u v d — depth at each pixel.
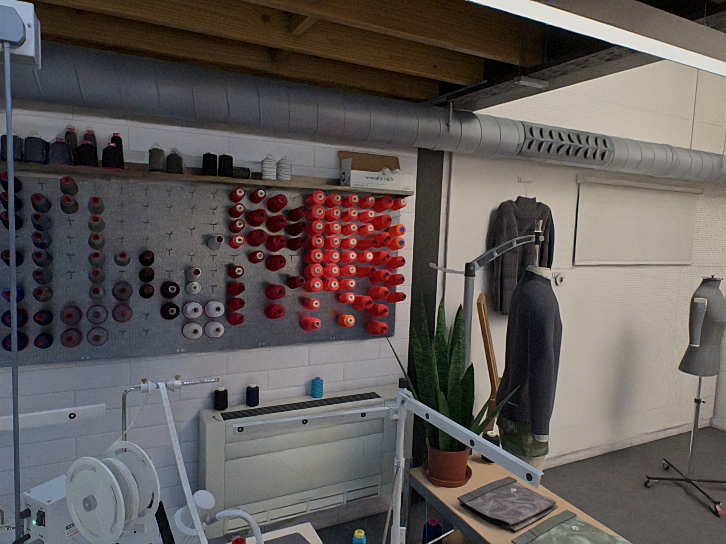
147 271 2.258
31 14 0.829
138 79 1.949
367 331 2.903
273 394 2.715
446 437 1.729
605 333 3.880
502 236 3.154
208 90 2.070
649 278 4.061
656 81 3.860
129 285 2.309
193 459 2.553
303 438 2.606
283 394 2.741
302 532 1.681
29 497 0.875
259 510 2.530
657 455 4.066
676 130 4.031
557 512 1.612
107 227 2.254
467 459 1.781
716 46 1.197
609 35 1.086
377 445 2.817
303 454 2.613
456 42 1.904
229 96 2.111
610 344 3.920
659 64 3.857
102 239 2.120
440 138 2.640
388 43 2.187
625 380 4.051
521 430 2.235
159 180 2.351
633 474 3.734
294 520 2.848
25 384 2.188
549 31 2.192
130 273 2.315
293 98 2.237
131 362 2.376
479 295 3.067
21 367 2.174
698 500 3.406
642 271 4.011
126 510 0.849
